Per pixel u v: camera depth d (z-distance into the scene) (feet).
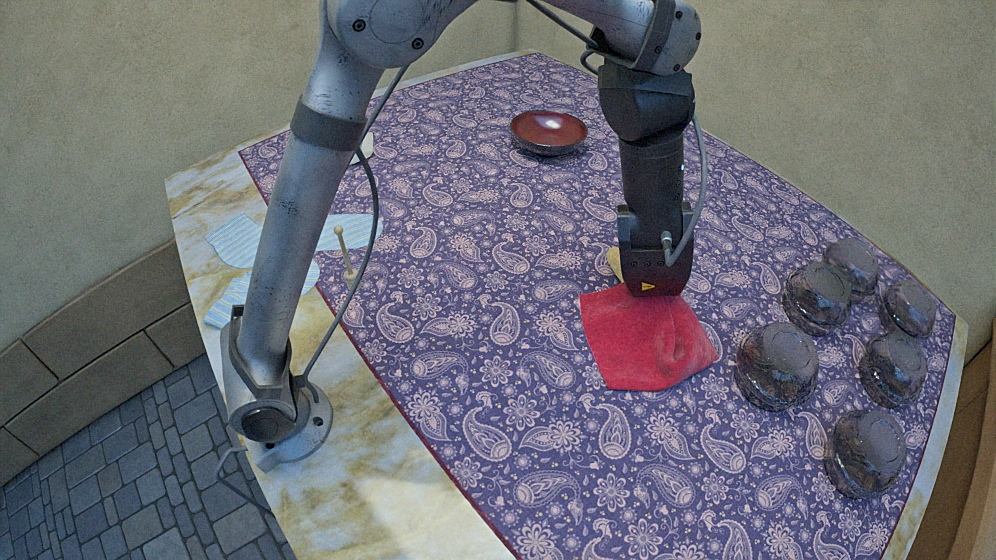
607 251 2.219
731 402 1.663
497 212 2.397
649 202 1.425
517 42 4.629
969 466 1.406
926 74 1.727
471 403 1.665
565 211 2.417
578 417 1.632
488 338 1.862
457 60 4.375
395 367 1.759
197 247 2.212
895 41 1.800
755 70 2.778
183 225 2.342
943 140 1.827
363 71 0.861
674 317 1.767
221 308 1.829
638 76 1.109
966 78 1.479
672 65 1.065
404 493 1.431
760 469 1.466
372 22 0.683
